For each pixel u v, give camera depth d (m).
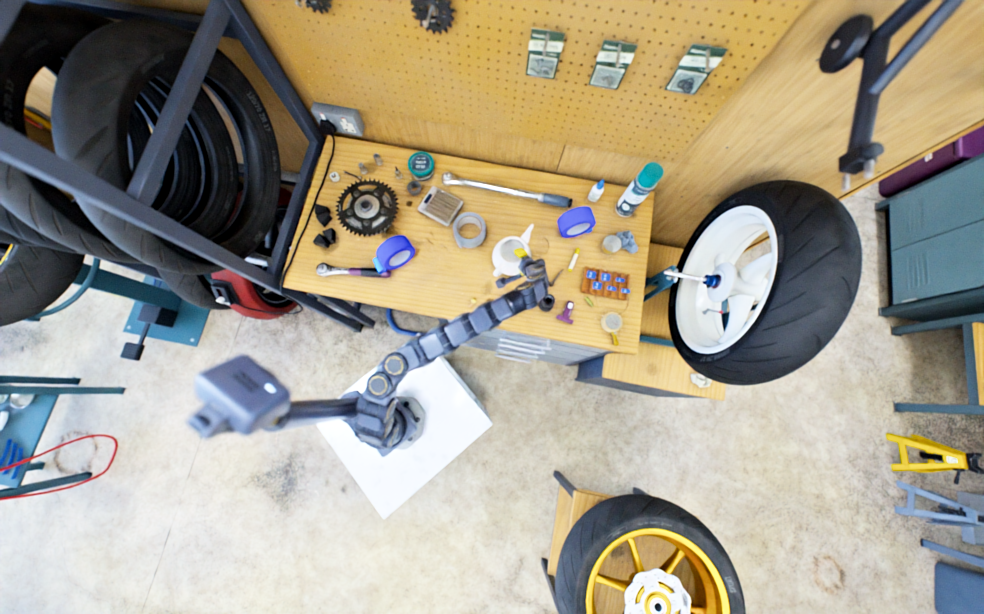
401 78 0.979
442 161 1.270
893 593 1.765
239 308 1.516
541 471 1.884
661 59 0.790
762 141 0.969
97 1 0.916
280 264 1.207
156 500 1.858
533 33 0.773
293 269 1.189
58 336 2.036
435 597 1.765
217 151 1.139
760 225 1.076
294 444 1.914
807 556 1.799
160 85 1.019
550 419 1.938
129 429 1.931
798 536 1.818
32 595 1.770
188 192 1.193
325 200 1.240
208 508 1.850
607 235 1.211
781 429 1.925
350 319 1.863
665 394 1.723
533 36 0.780
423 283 1.178
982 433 1.919
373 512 1.844
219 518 1.840
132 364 2.003
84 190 0.621
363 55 0.931
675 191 1.241
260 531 1.827
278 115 1.263
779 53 0.747
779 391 1.966
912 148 0.901
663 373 1.473
